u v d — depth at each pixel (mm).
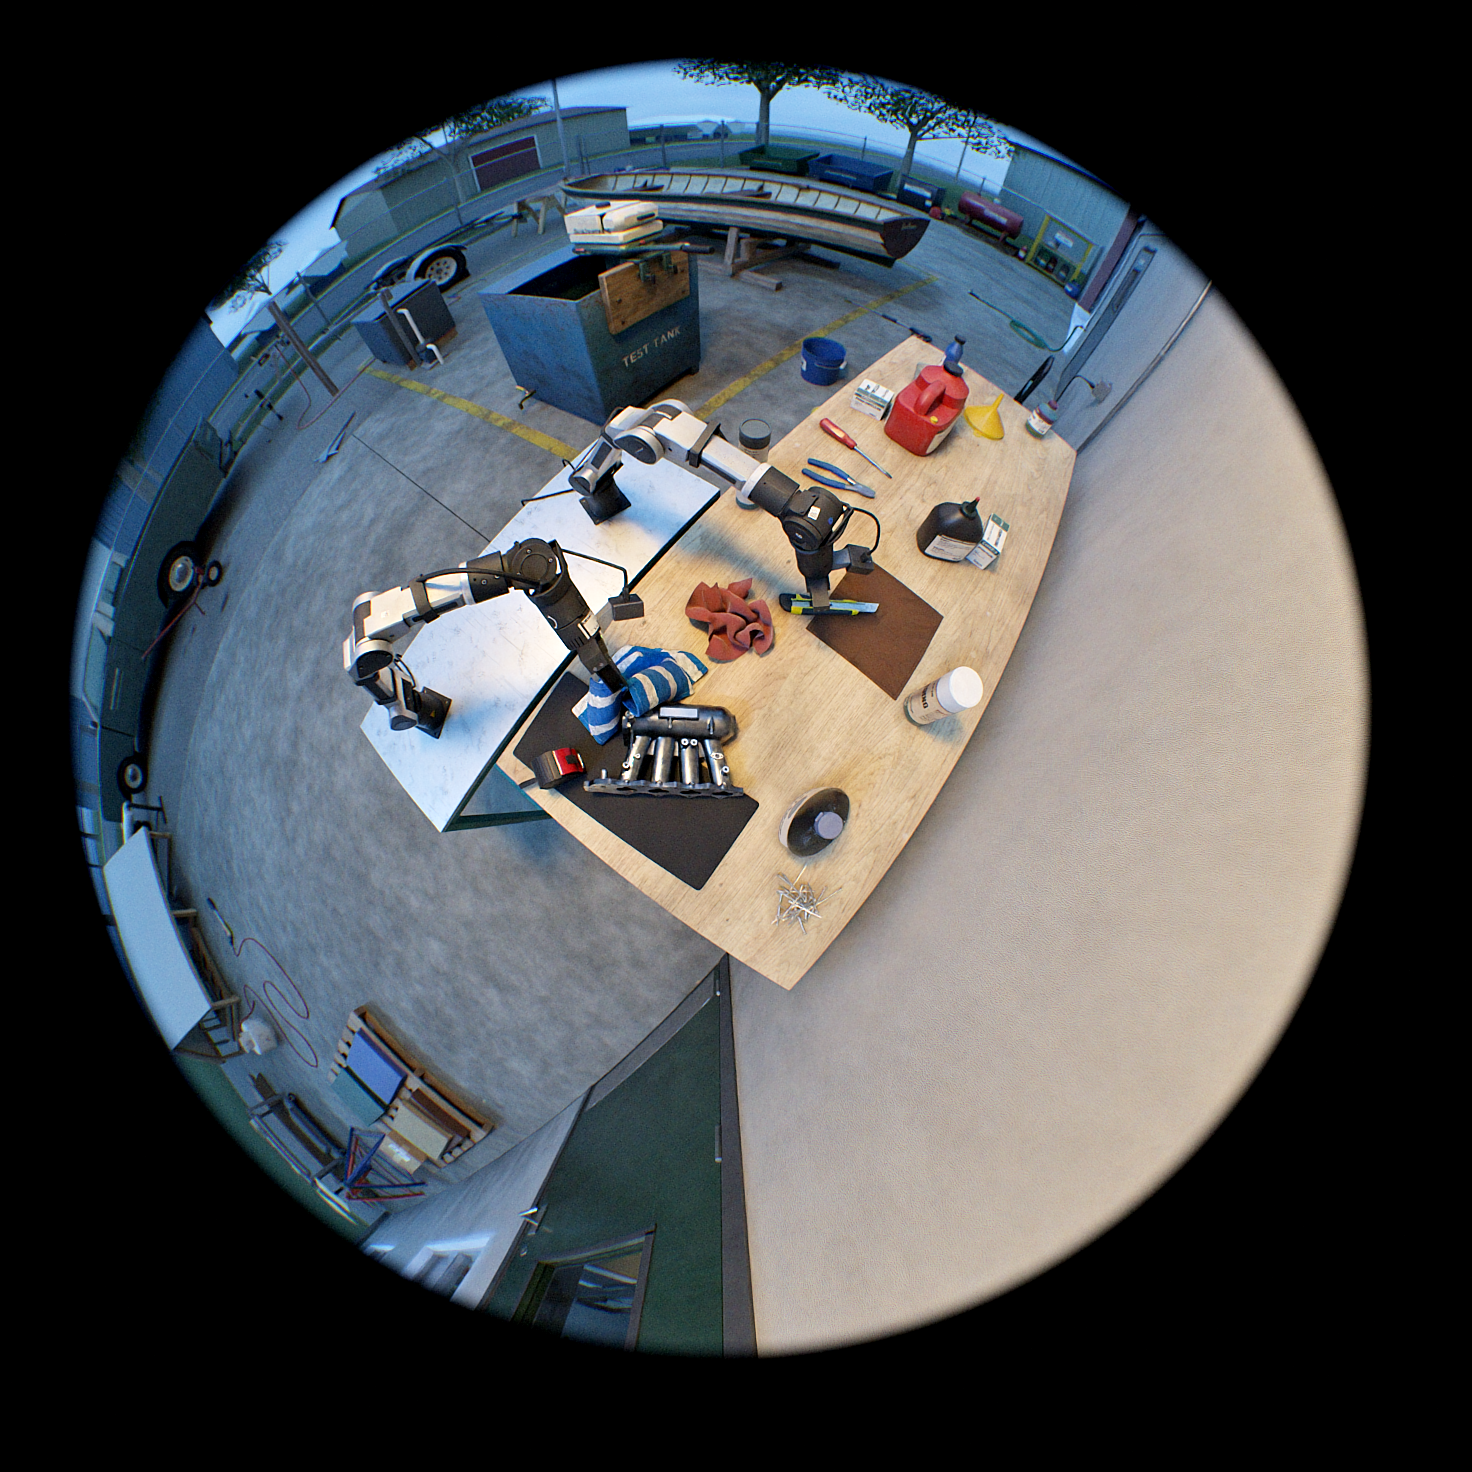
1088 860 377
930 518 799
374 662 468
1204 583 317
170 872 1359
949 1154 211
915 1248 104
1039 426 920
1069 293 2977
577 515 906
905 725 816
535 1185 714
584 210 796
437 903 1560
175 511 1093
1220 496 269
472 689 838
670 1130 667
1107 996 217
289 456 2123
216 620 1834
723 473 551
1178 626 371
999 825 631
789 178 3651
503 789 1654
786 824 702
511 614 865
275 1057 1159
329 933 1489
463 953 1523
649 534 895
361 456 2018
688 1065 941
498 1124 1324
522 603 869
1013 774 686
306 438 2147
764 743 810
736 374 2041
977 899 552
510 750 805
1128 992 195
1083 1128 115
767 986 999
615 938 1559
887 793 794
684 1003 1465
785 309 2207
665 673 747
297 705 1707
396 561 1843
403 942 1515
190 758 1616
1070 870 399
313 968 1431
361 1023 1289
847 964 760
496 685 839
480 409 2028
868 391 902
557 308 1149
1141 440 608
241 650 1775
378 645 451
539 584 512
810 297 2259
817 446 929
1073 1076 179
